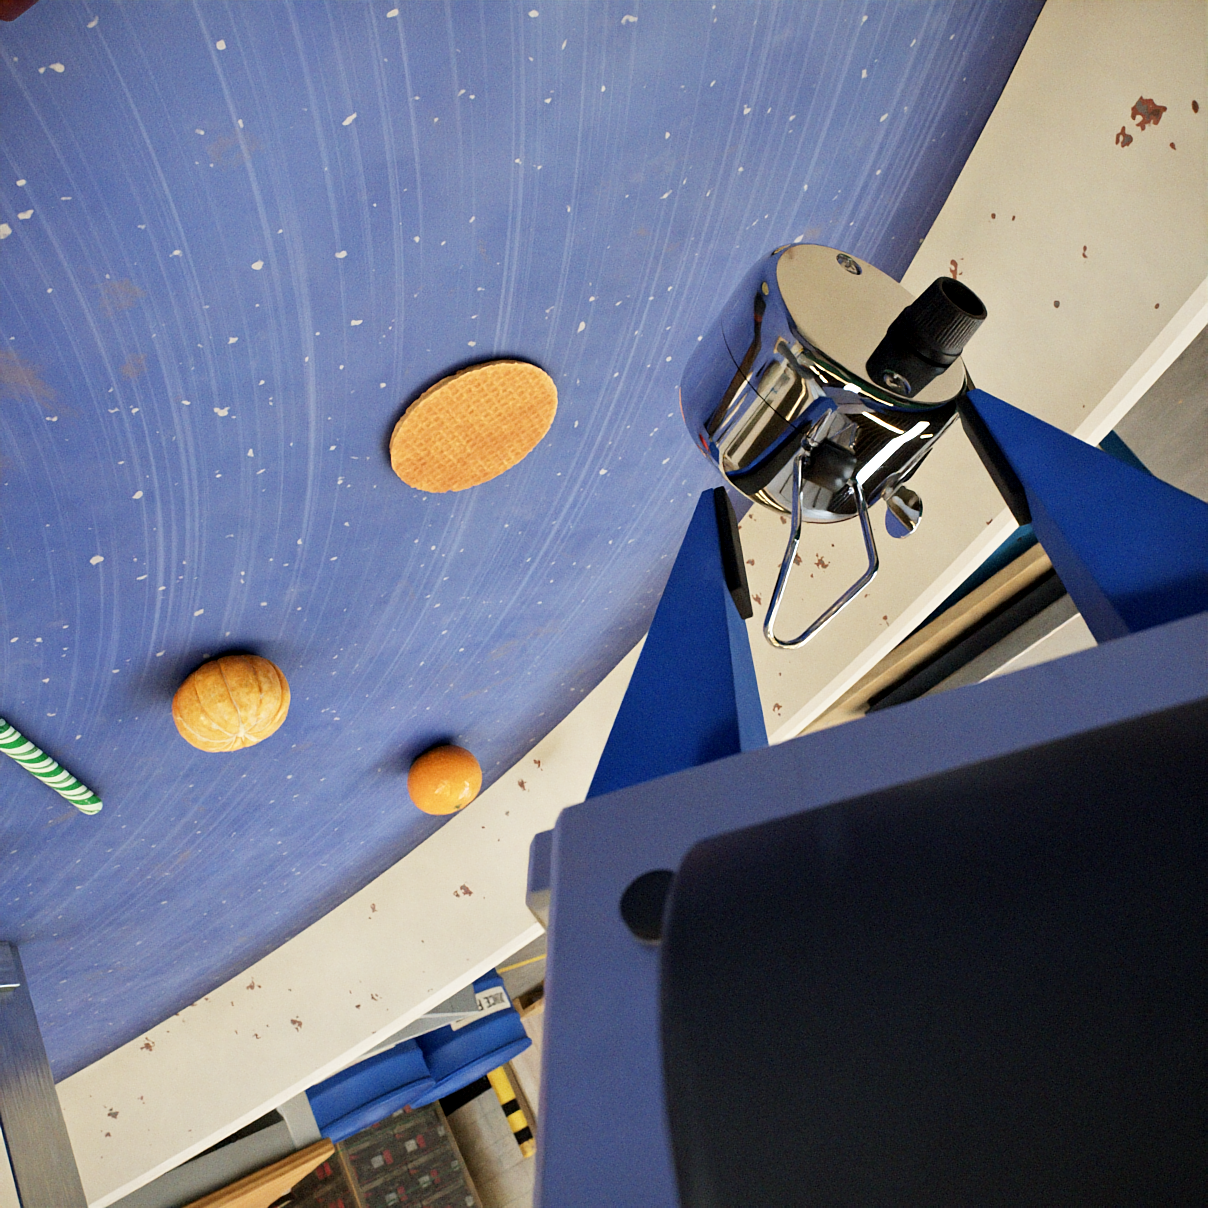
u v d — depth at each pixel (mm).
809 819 67
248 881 864
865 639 712
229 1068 1072
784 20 388
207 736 547
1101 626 135
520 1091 7901
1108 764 58
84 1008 931
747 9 376
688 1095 52
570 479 584
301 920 1021
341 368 428
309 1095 5026
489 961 991
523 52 347
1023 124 488
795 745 97
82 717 548
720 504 188
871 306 190
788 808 91
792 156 452
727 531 181
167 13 285
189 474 437
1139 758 57
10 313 337
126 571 469
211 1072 1075
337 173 352
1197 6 410
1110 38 440
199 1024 1080
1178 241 466
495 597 657
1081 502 143
